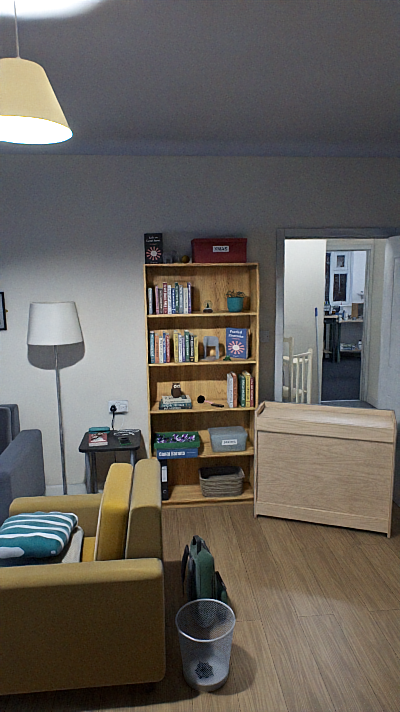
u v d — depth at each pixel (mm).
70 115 2825
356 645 2284
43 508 2447
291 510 3373
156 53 2037
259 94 2526
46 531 2115
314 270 5240
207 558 2355
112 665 1934
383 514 3195
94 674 1933
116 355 3649
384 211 3646
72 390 3664
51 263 3493
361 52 2052
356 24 1817
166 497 3593
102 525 1972
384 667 2156
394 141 3487
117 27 1817
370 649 2259
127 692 2044
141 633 1921
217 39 1921
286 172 3533
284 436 3319
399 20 1792
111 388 3688
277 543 3146
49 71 2206
